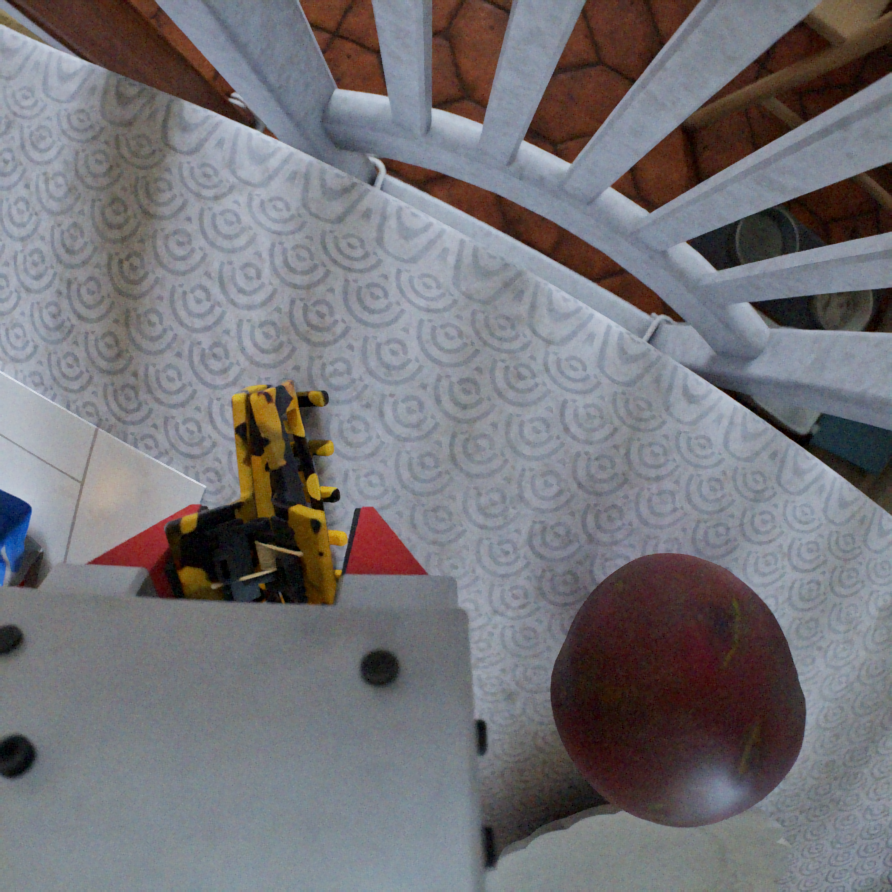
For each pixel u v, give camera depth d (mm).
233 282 144
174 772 63
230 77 195
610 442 153
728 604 118
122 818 56
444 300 143
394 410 153
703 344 349
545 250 845
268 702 73
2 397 157
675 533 161
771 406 895
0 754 59
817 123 119
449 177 817
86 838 53
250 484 130
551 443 154
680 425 150
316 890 51
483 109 781
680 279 270
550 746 191
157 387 155
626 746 111
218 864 53
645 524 161
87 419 159
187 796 60
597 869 201
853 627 169
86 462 163
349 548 126
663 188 803
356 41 753
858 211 785
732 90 742
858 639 171
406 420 154
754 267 216
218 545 121
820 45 702
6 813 54
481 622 175
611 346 144
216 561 118
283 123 239
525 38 145
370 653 79
